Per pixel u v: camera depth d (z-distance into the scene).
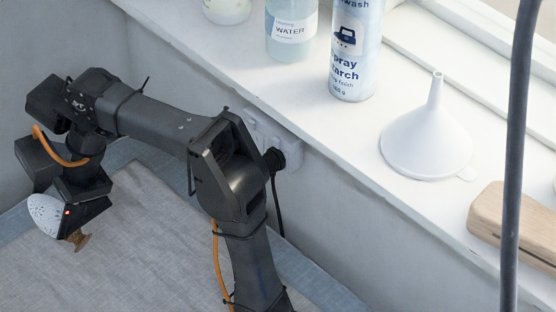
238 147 1.504
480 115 1.435
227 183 1.451
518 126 0.853
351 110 1.438
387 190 1.346
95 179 1.685
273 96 1.453
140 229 1.939
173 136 1.465
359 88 1.430
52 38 1.927
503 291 0.962
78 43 1.982
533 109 1.427
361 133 1.410
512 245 0.927
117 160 2.050
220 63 1.495
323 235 1.932
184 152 1.465
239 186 1.469
